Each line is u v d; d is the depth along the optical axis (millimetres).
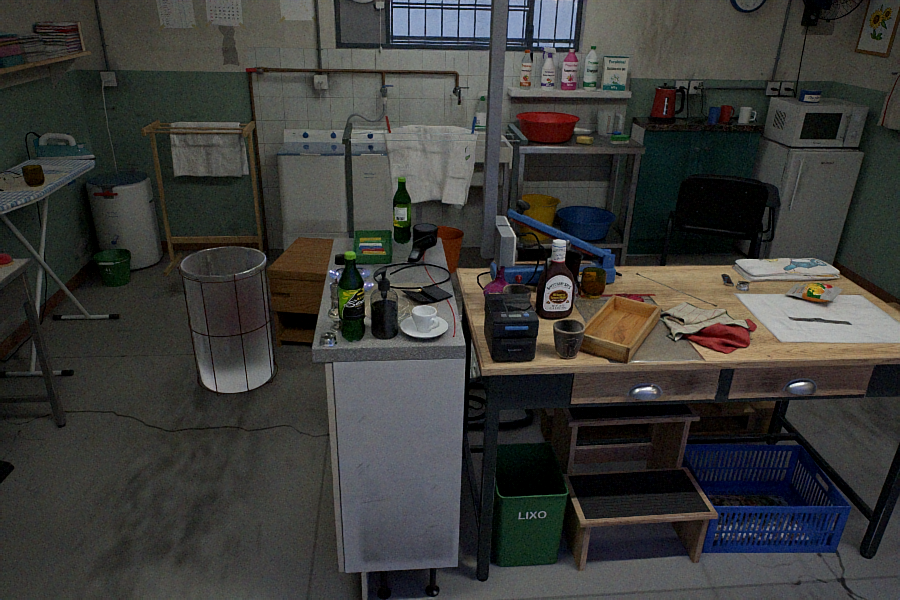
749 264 2397
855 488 2562
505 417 2932
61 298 3879
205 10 4051
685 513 2106
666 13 4310
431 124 4468
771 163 4439
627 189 4691
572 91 4317
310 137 4298
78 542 2217
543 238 4454
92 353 3345
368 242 2274
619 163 4707
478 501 2225
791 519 2384
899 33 4003
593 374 1821
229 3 4047
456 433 1767
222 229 4638
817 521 2361
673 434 2326
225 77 4223
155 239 4324
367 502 1838
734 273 2401
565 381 1825
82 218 4179
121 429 2783
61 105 3933
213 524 2307
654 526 2351
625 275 2358
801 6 4371
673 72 4474
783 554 2248
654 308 2003
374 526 1877
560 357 1814
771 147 4436
